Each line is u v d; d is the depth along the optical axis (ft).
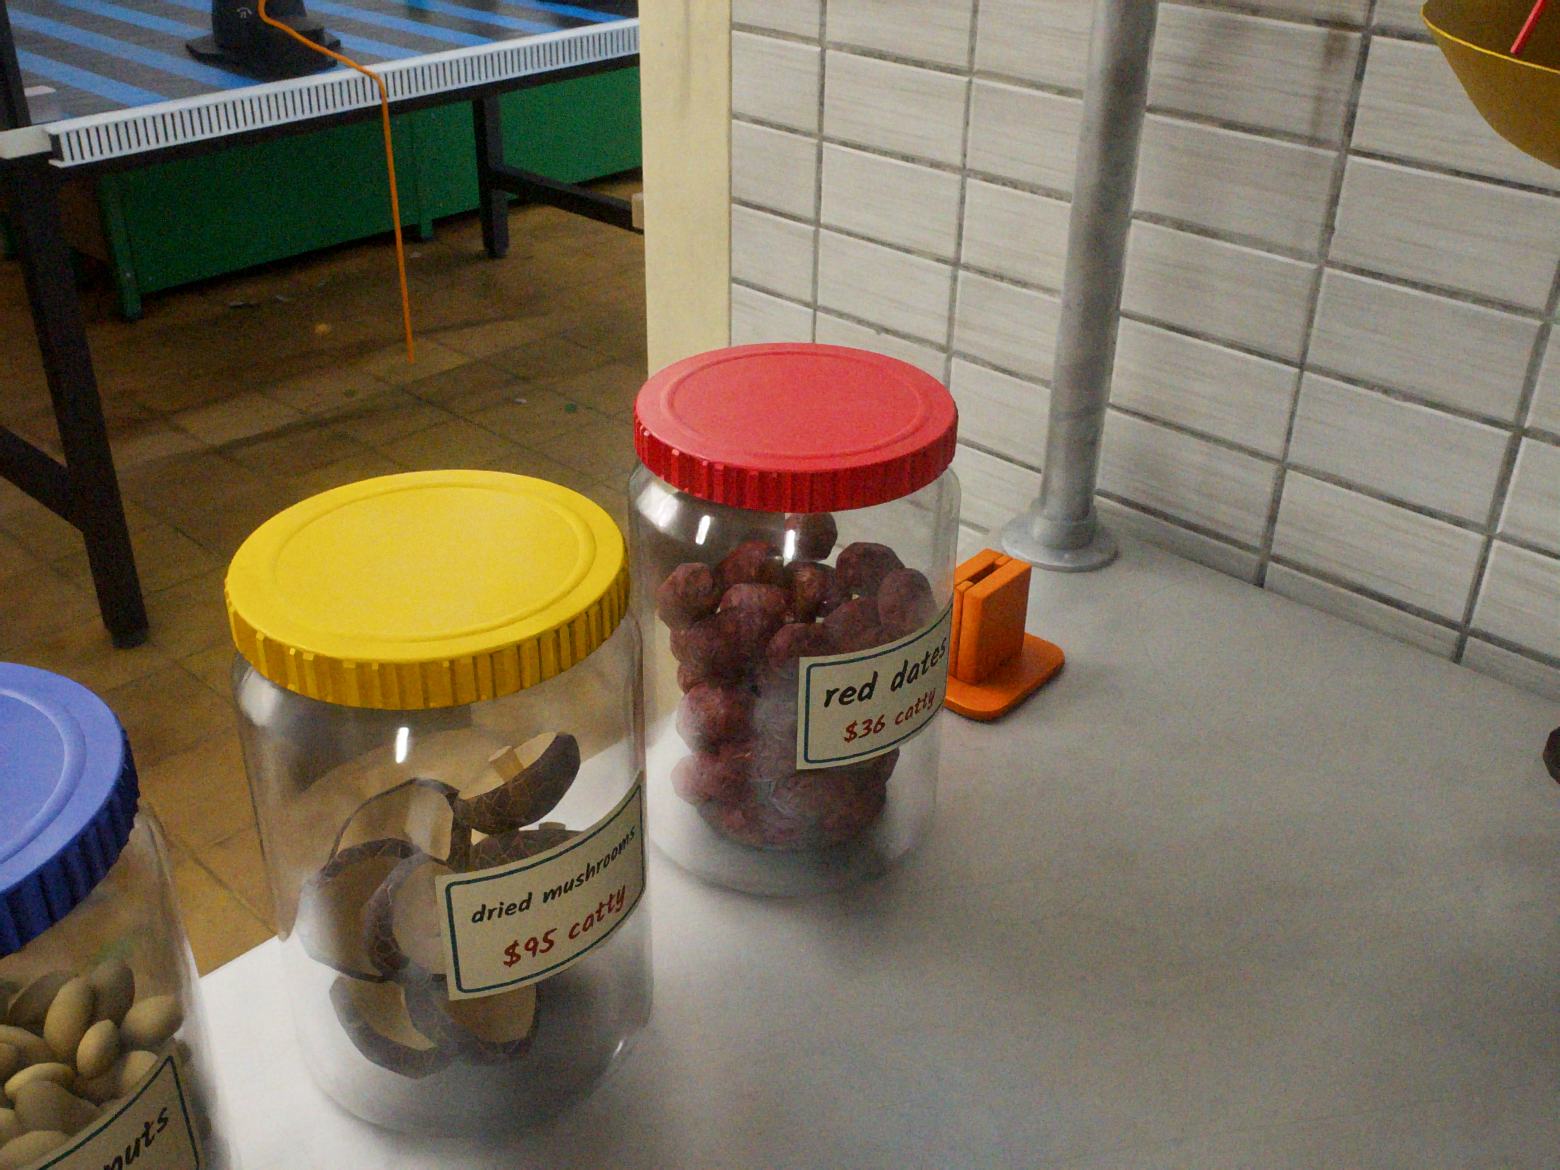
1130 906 1.854
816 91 2.834
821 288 3.002
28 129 6.167
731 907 1.844
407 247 12.577
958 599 2.175
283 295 11.578
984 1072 1.630
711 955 1.774
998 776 2.071
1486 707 2.225
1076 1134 1.561
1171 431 2.573
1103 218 2.310
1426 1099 1.605
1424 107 2.109
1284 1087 1.617
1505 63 1.272
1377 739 2.154
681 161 3.142
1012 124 2.572
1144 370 2.567
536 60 7.762
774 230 3.033
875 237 2.862
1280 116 2.252
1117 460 2.669
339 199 11.989
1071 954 1.783
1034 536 2.594
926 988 1.734
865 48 2.723
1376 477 2.351
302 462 9.142
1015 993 1.729
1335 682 2.276
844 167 2.853
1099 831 1.974
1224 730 2.168
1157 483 2.629
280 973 1.740
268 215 11.597
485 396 10.008
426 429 9.562
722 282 3.186
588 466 9.145
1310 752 2.126
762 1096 1.598
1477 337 2.171
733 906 1.845
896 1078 1.621
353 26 7.973
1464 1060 1.651
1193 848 1.948
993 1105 1.592
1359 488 2.377
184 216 11.115
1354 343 2.299
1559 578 2.213
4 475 7.594
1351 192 2.221
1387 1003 1.722
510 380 10.239
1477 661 2.345
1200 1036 1.677
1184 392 2.529
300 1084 1.603
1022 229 2.633
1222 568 2.600
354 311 11.306
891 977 1.748
